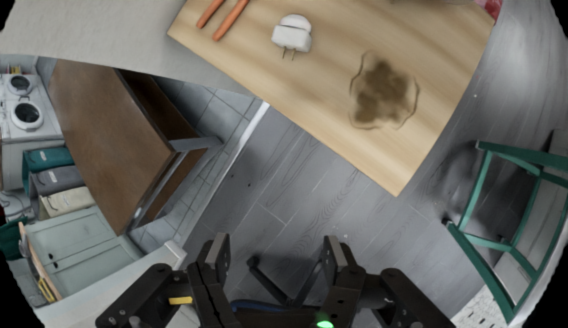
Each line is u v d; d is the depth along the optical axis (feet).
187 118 4.729
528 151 1.790
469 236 2.952
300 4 1.163
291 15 1.058
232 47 1.262
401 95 1.072
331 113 1.159
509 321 0.925
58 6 0.639
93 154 3.629
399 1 1.040
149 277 0.331
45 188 4.286
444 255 3.662
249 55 1.241
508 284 2.531
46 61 6.532
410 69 1.056
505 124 3.273
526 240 2.686
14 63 5.452
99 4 0.850
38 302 2.533
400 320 0.286
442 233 3.672
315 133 1.182
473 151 3.485
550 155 1.329
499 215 3.344
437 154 3.666
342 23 1.120
